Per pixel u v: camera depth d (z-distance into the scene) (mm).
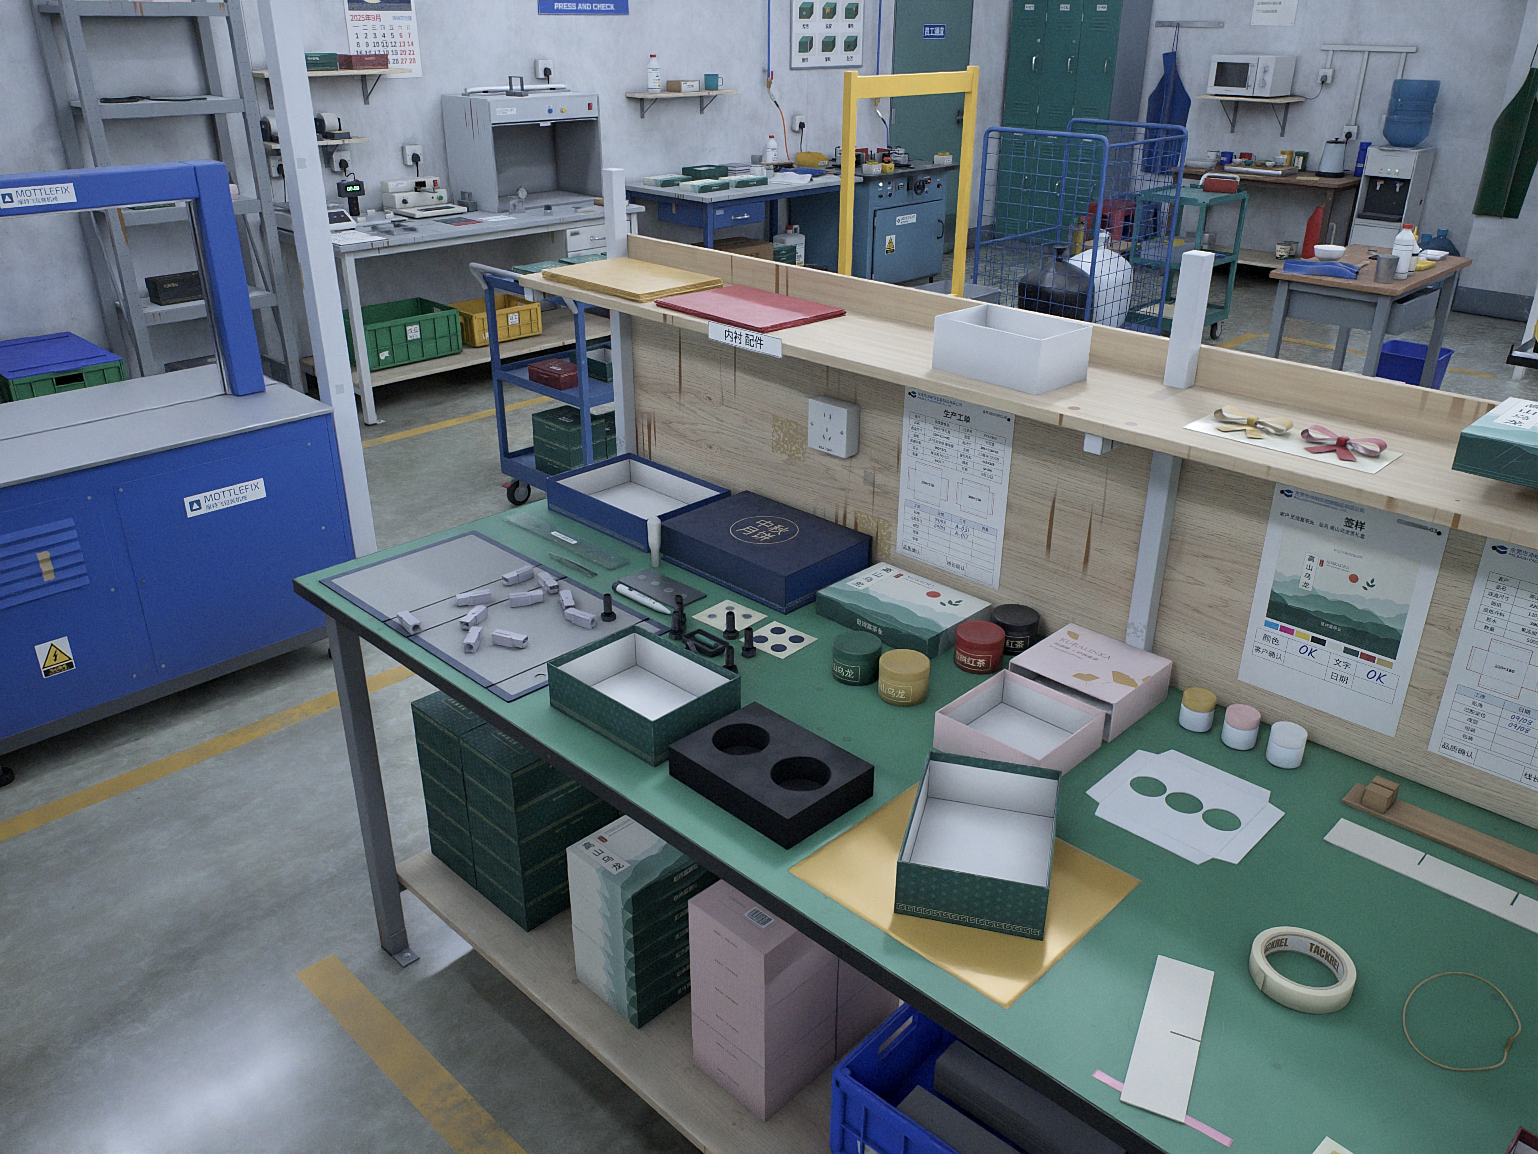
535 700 1701
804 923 1305
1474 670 1443
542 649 1831
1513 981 1222
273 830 2736
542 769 2090
